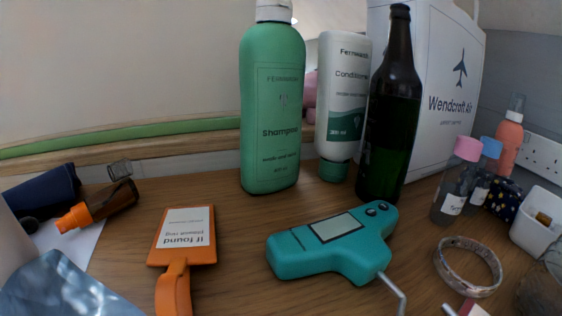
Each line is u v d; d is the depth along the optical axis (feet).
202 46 0.933
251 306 0.394
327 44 0.687
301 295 0.422
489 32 1.003
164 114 1.002
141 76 0.889
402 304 0.320
